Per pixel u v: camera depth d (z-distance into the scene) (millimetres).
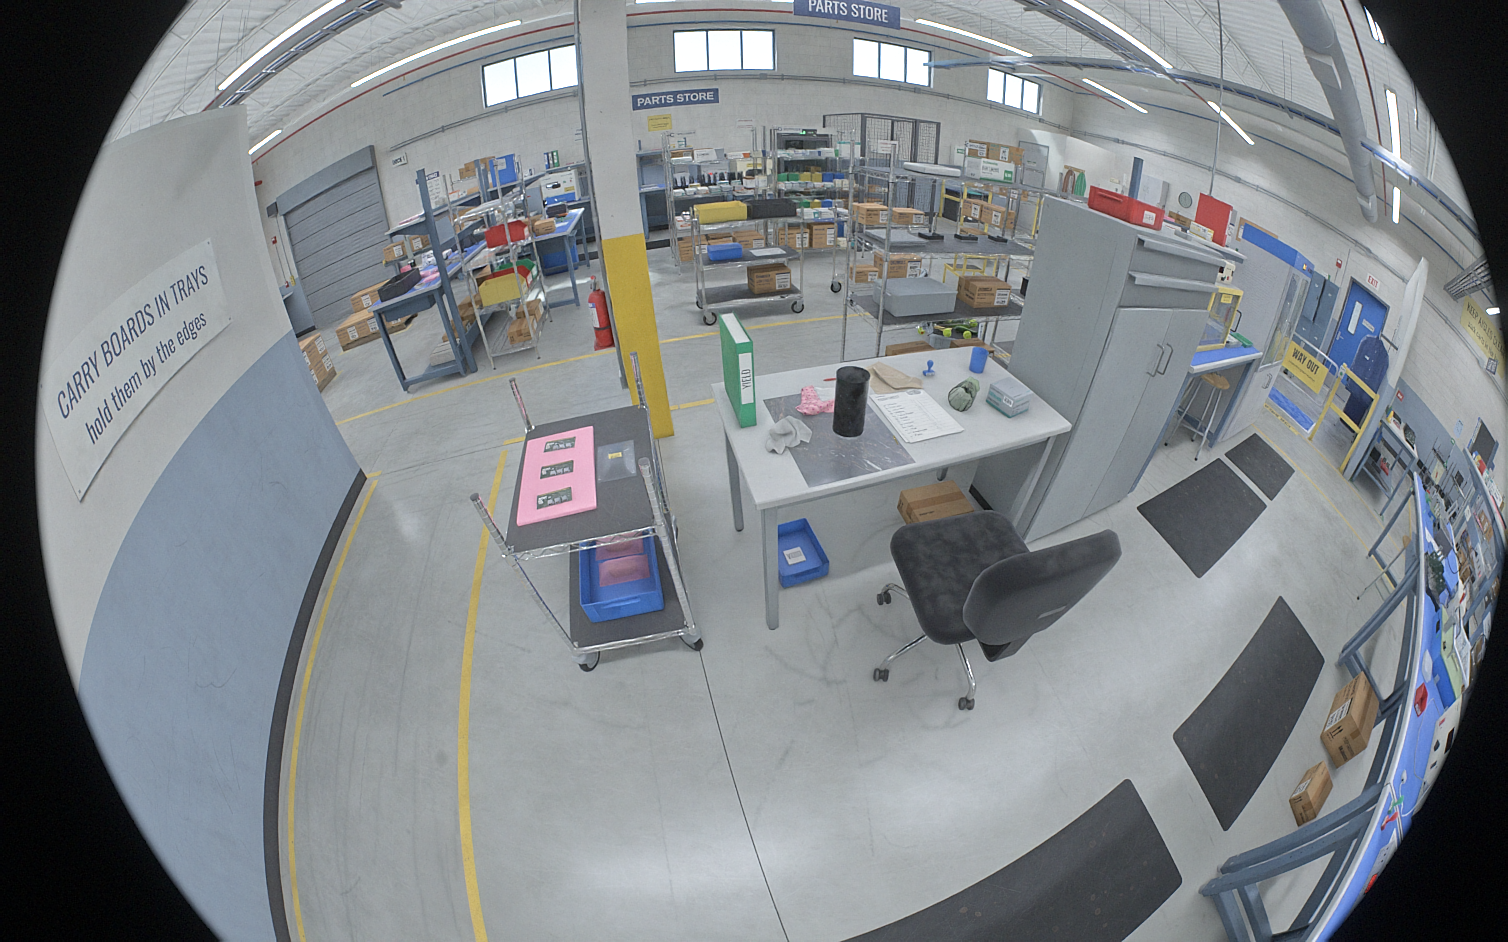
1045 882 820
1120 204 1109
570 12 4023
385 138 4571
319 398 1914
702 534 2093
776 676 1548
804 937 807
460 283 6138
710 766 1278
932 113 7261
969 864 944
